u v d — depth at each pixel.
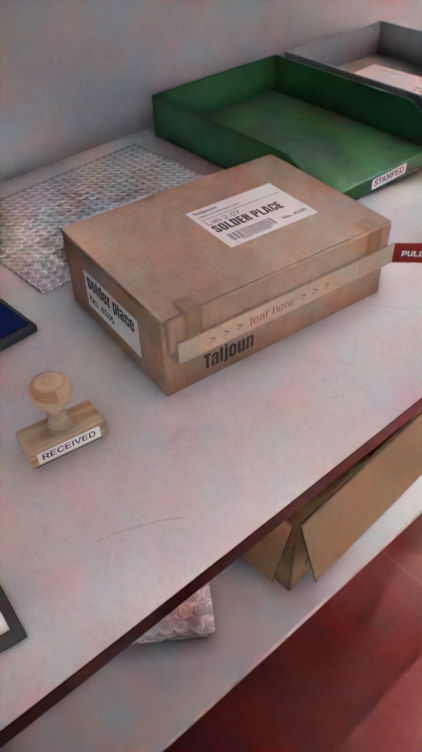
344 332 0.648
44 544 0.482
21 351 0.637
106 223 0.642
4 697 0.403
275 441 0.549
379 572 1.455
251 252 0.600
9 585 0.458
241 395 0.588
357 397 0.583
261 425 0.562
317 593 1.185
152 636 1.049
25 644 0.427
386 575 1.450
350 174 0.877
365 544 1.255
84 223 0.643
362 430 0.555
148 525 0.492
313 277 0.607
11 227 0.798
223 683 1.073
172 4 0.932
